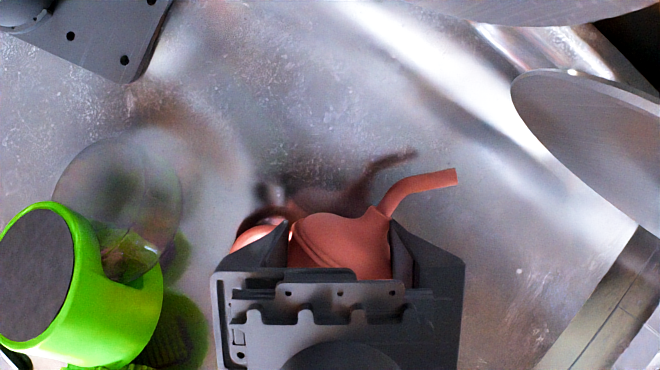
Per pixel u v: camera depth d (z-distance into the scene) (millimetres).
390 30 317
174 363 346
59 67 302
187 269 334
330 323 195
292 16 310
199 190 325
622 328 373
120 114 312
